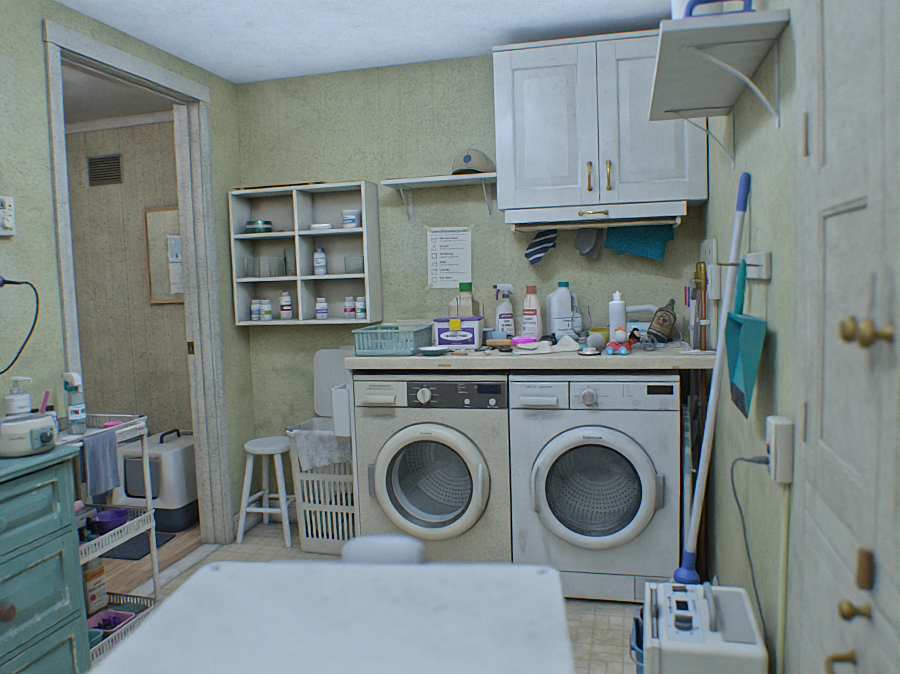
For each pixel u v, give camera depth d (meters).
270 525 3.508
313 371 3.432
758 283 1.670
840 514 0.961
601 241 3.041
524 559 2.612
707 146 2.642
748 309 1.815
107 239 4.050
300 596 0.766
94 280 4.099
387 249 3.281
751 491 1.787
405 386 2.659
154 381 4.060
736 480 2.038
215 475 3.232
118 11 2.403
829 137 1.017
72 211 4.094
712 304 2.459
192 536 3.380
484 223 3.159
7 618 1.527
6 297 2.097
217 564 0.860
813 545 1.107
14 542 1.591
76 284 4.133
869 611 0.823
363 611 0.728
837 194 0.961
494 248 3.158
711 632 1.395
